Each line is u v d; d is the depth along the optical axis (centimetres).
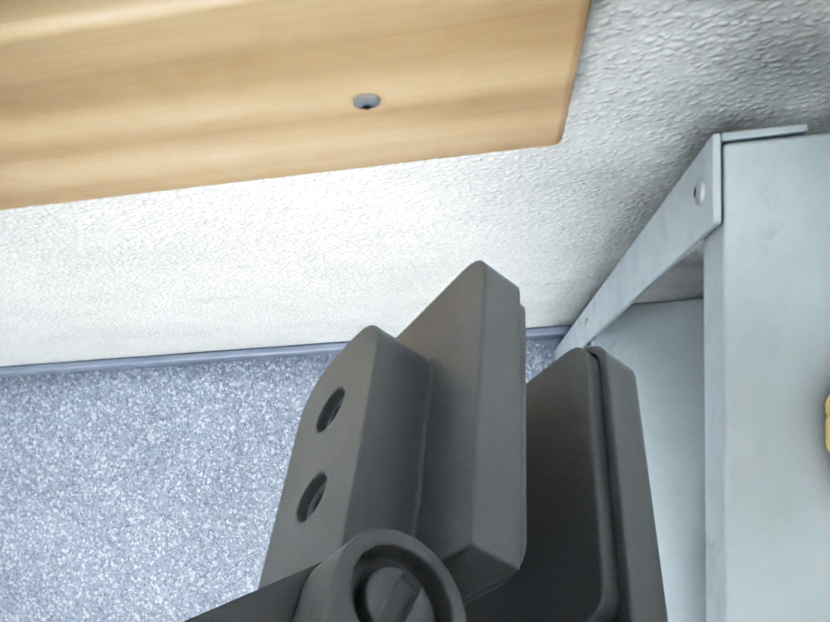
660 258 37.1
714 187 27.8
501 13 20.9
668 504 67.1
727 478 28.7
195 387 123.7
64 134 27.6
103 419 127.3
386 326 98.5
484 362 7.2
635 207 48.0
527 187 42.8
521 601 7.8
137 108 25.7
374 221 48.2
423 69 23.9
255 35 21.4
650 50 27.4
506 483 6.5
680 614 67.9
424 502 6.9
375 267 62.0
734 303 28.0
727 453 28.7
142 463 126.8
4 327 83.5
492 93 25.9
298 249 54.6
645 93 31.1
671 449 66.6
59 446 129.3
